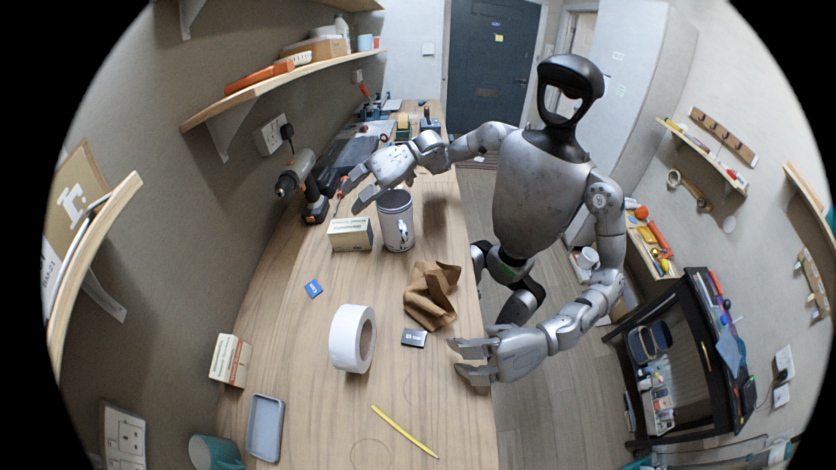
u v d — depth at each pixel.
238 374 0.340
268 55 0.377
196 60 0.155
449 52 1.732
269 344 0.415
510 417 1.054
